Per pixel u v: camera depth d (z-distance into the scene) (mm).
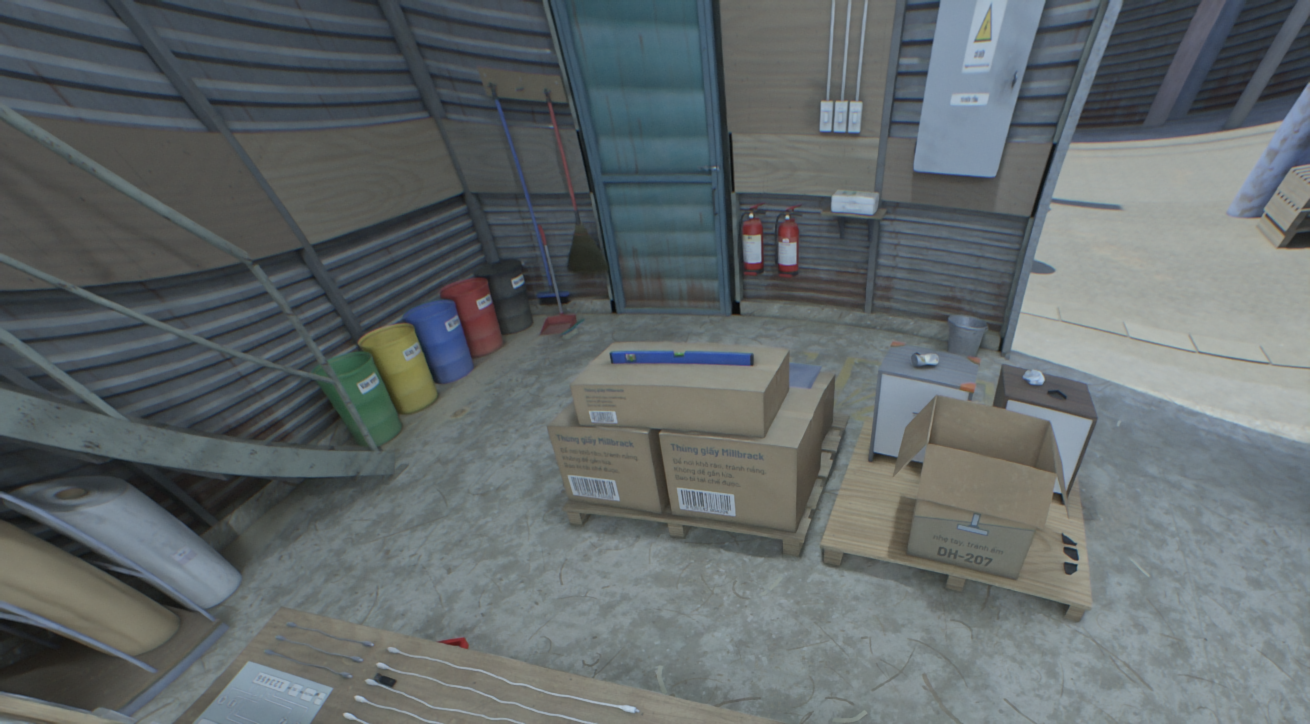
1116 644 2259
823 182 3094
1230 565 2559
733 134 2990
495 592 2442
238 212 2579
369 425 3116
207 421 2643
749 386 1979
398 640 1290
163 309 2455
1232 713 2077
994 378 3497
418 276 3527
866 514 2507
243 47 2656
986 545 2205
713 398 2017
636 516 2524
